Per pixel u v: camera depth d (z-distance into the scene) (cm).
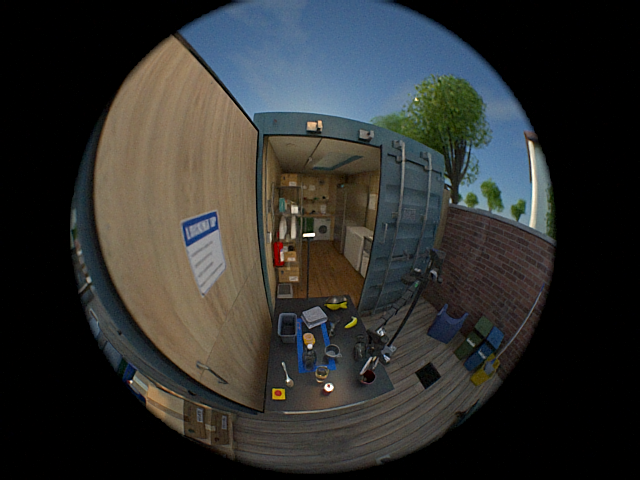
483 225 98.9
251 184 98.3
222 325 50.2
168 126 18.3
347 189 348.1
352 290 248.3
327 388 43.7
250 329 83.9
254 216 110.2
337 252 414.3
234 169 67.9
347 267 331.3
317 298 133.3
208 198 47.4
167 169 23.6
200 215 42.8
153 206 20.8
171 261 27.7
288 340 81.7
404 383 73.1
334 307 112.4
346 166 316.1
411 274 96.6
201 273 42.3
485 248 96.6
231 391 34.0
